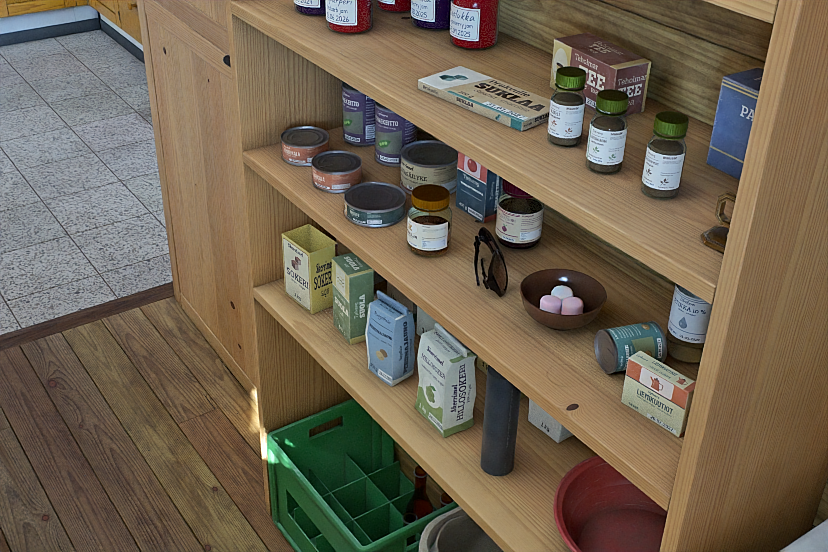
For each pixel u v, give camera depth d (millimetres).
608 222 1082
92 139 4154
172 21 2440
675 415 1205
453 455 1624
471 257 1565
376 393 1755
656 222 1085
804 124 894
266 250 2012
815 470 1283
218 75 2282
